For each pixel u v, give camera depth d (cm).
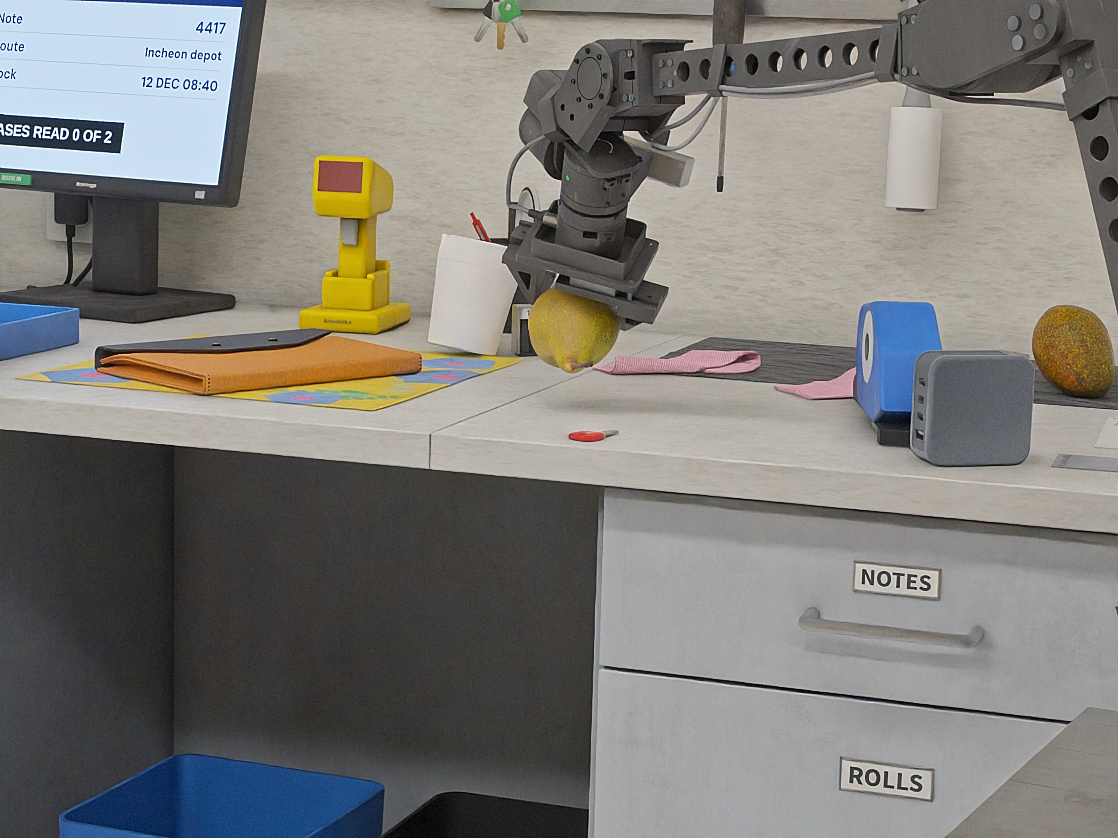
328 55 272.7
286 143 275.9
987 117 249.4
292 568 281.9
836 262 256.8
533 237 202.6
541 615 272.4
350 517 278.5
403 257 273.2
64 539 262.9
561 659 272.3
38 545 257.9
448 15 267.2
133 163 261.6
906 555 186.6
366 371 222.6
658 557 193.3
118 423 205.6
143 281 269.4
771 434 200.2
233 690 286.9
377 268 262.8
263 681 285.4
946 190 251.8
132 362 220.1
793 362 242.5
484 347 238.7
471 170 269.0
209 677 287.7
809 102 255.3
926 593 186.3
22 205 288.5
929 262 253.5
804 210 257.1
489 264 236.9
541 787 275.4
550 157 201.3
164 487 283.3
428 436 196.3
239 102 256.9
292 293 278.4
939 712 187.5
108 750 275.8
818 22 253.8
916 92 244.4
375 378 223.9
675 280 263.0
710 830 195.2
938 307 253.9
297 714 284.5
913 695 188.0
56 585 262.1
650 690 195.2
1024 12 154.7
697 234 261.4
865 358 203.2
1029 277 250.3
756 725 192.6
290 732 285.1
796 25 254.6
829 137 255.1
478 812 258.3
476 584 274.5
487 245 236.5
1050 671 184.2
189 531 285.8
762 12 254.1
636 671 196.1
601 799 198.0
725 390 223.6
